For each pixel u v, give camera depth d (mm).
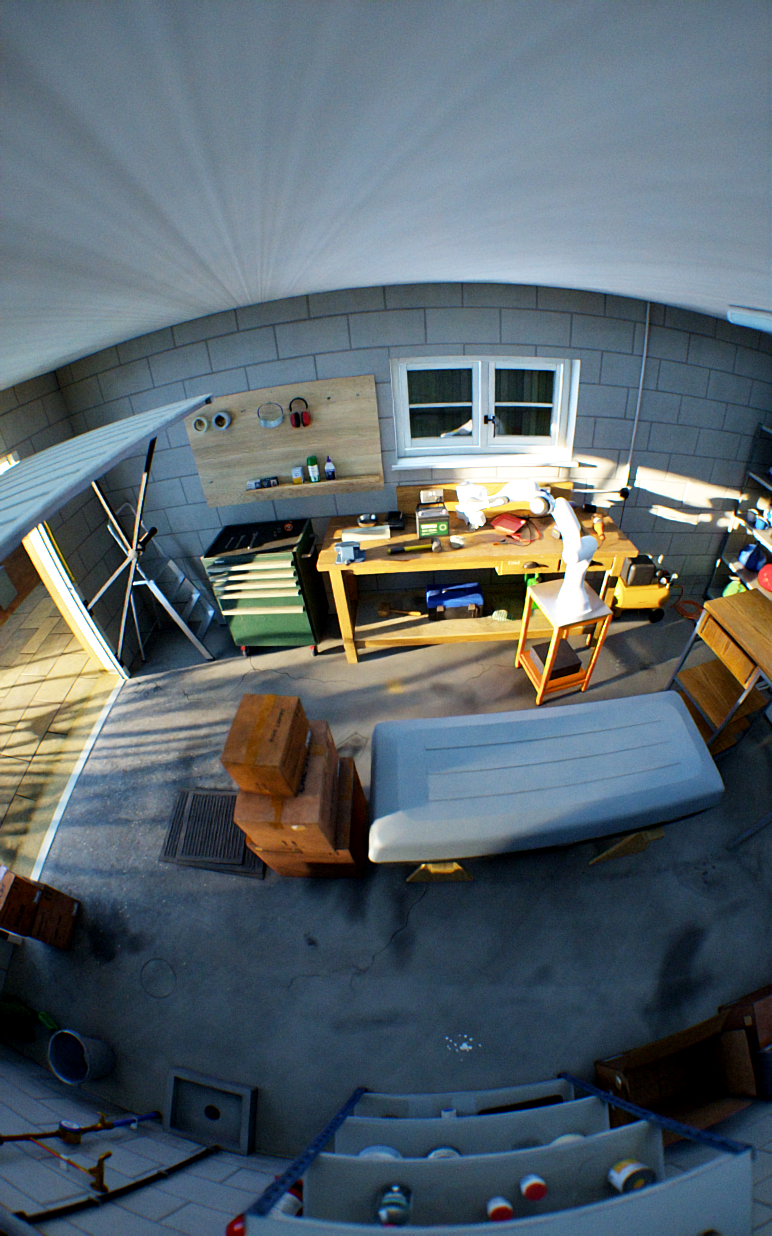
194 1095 883
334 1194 324
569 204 388
